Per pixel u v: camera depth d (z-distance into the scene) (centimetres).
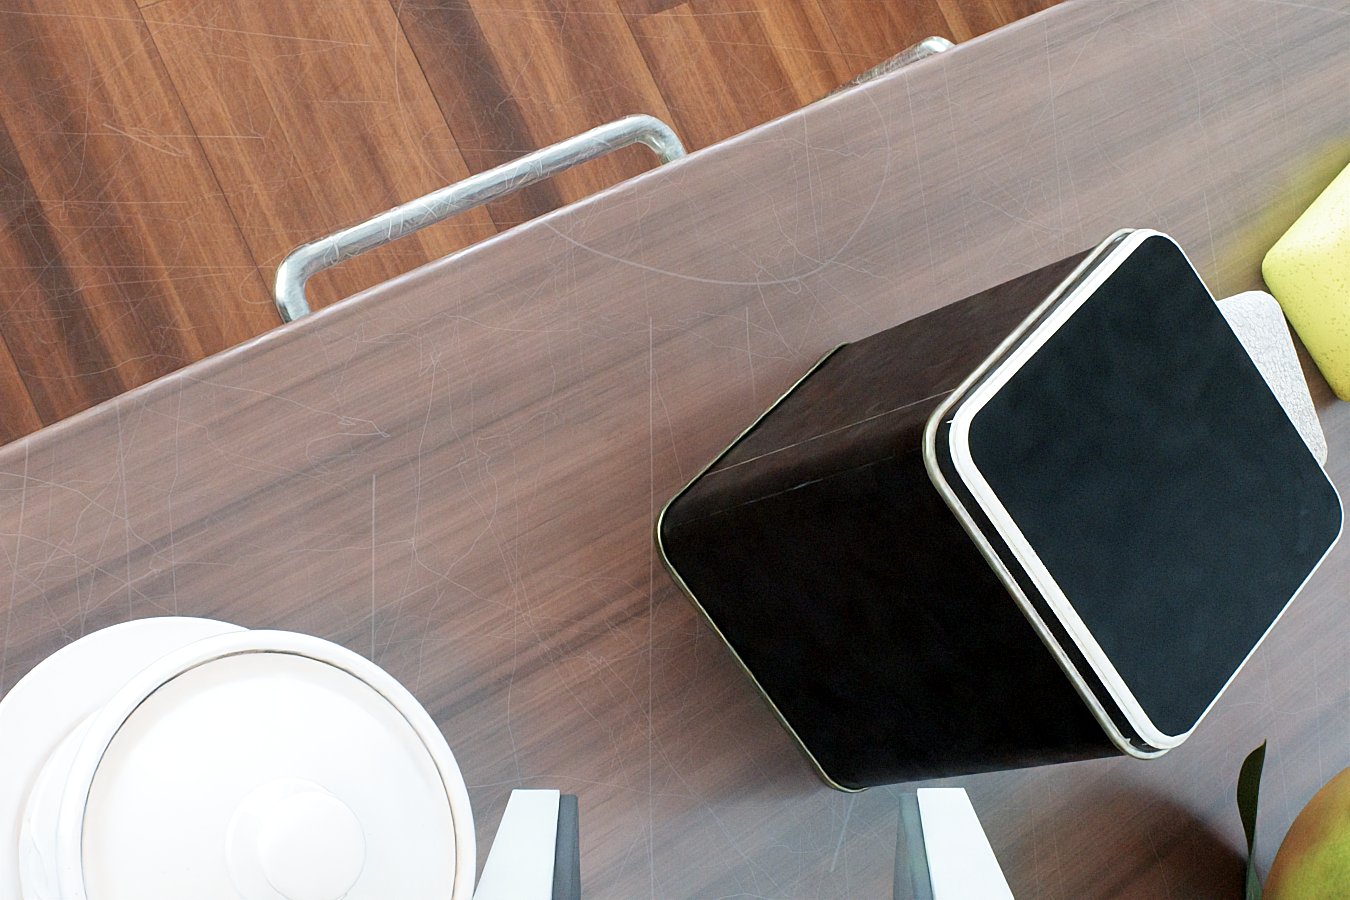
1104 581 51.5
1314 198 78.7
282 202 157.2
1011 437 50.9
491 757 57.2
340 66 161.9
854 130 67.9
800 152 66.6
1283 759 72.1
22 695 50.0
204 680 46.4
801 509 55.3
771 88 182.4
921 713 57.1
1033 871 65.6
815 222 66.3
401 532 57.2
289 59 159.8
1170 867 68.5
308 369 56.8
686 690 60.7
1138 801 68.4
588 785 58.5
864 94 68.4
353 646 55.8
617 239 62.5
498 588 58.3
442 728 56.6
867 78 110.6
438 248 163.1
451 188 73.0
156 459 54.1
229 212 154.9
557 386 60.5
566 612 59.2
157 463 54.1
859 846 62.6
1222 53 77.7
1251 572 54.1
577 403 60.7
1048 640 51.4
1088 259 54.6
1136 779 68.5
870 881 62.5
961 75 70.7
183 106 154.6
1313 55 80.4
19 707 50.0
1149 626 51.9
